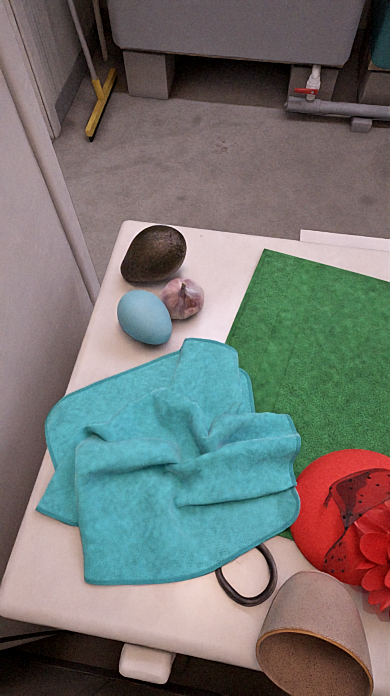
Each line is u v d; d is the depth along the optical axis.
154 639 0.433
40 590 0.452
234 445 0.476
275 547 0.467
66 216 0.701
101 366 0.567
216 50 1.869
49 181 0.637
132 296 0.548
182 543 0.458
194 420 0.494
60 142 2.044
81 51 2.203
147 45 1.899
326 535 0.443
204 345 0.548
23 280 0.594
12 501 0.659
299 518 0.459
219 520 0.473
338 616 0.367
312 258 0.644
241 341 0.577
